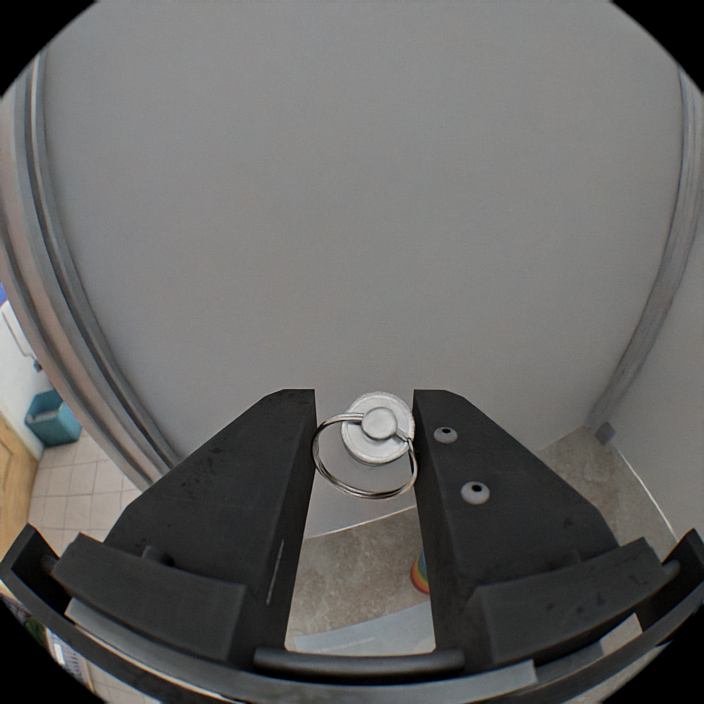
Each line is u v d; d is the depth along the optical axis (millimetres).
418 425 91
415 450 81
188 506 54
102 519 1003
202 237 131
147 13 52
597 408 438
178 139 100
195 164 110
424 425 83
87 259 113
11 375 1064
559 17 82
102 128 81
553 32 92
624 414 402
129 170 99
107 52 57
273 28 80
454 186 151
